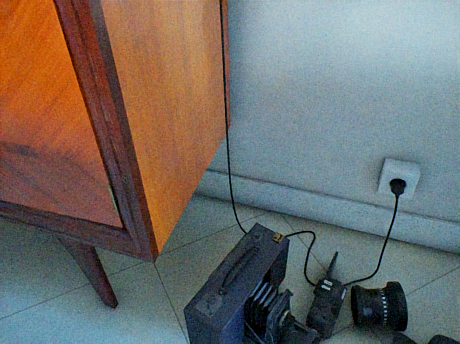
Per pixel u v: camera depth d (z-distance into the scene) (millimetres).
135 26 525
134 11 515
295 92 960
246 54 938
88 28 449
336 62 879
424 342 931
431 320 969
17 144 660
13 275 1093
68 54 507
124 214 687
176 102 696
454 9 741
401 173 958
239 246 905
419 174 950
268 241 914
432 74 829
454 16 748
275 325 845
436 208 1046
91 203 711
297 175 1129
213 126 917
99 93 512
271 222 1205
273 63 930
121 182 615
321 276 1066
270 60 928
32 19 488
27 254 1143
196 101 785
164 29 601
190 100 754
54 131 612
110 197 682
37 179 710
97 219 739
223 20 839
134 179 606
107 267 1104
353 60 864
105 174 645
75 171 663
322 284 941
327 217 1177
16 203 786
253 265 868
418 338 938
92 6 436
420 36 790
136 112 572
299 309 999
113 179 634
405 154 972
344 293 928
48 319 997
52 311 1013
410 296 1016
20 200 774
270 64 934
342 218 1160
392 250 1120
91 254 924
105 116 536
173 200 774
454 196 1004
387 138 960
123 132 549
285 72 935
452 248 1098
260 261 875
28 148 659
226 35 876
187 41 689
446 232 1069
